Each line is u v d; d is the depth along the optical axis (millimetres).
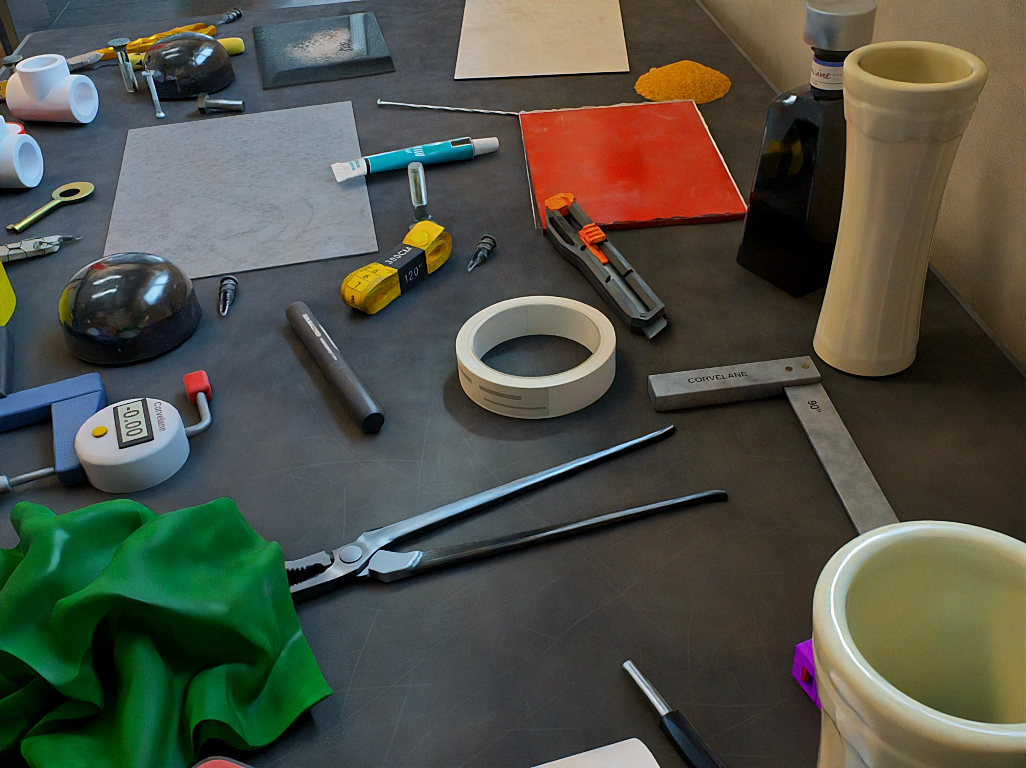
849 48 596
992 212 668
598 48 1065
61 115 971
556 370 630
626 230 764
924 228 555
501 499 538
